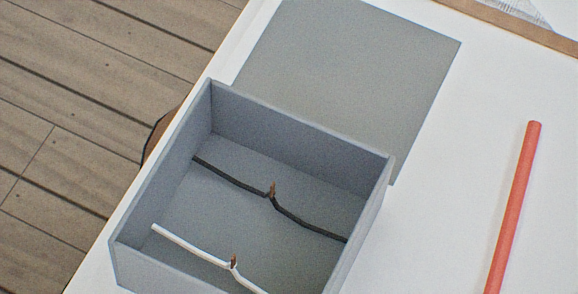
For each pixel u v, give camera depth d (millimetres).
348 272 574
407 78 632
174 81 1493
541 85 637
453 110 626
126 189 1413
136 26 1532
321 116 618
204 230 580
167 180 565
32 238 1374
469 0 659
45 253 1365
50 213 1391
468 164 610
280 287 567
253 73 629
